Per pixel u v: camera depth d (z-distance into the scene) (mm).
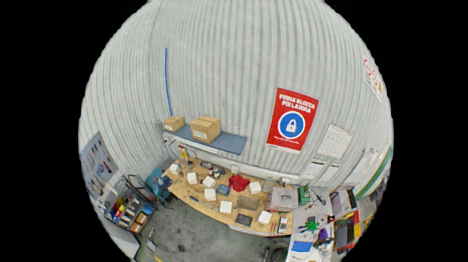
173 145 1412
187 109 892
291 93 517
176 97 866
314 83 411
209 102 777
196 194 841
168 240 621
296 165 796
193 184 939
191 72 661
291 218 602
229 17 305
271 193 726
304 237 371
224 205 703
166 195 1105
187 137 787
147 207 832
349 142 423
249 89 615
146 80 814
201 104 814
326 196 676
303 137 635
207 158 1116
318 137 587
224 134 854
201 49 522
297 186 920
